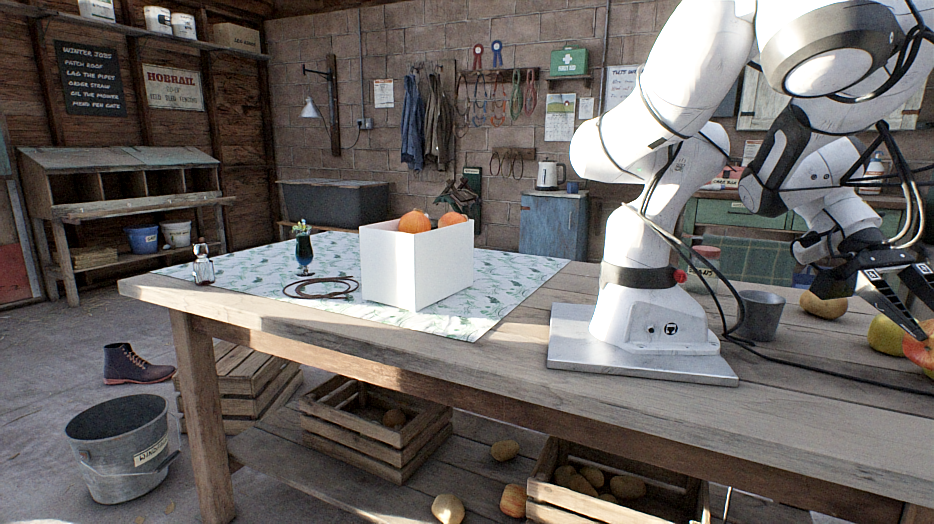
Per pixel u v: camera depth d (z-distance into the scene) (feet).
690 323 2.607
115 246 12.356
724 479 2.298
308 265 4.491
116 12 11.726
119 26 10.935
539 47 11.516
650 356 2.549
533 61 11.654
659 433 2.143
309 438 4.647
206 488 4.431
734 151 10.173
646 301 2.587
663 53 1.829
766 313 2.838
